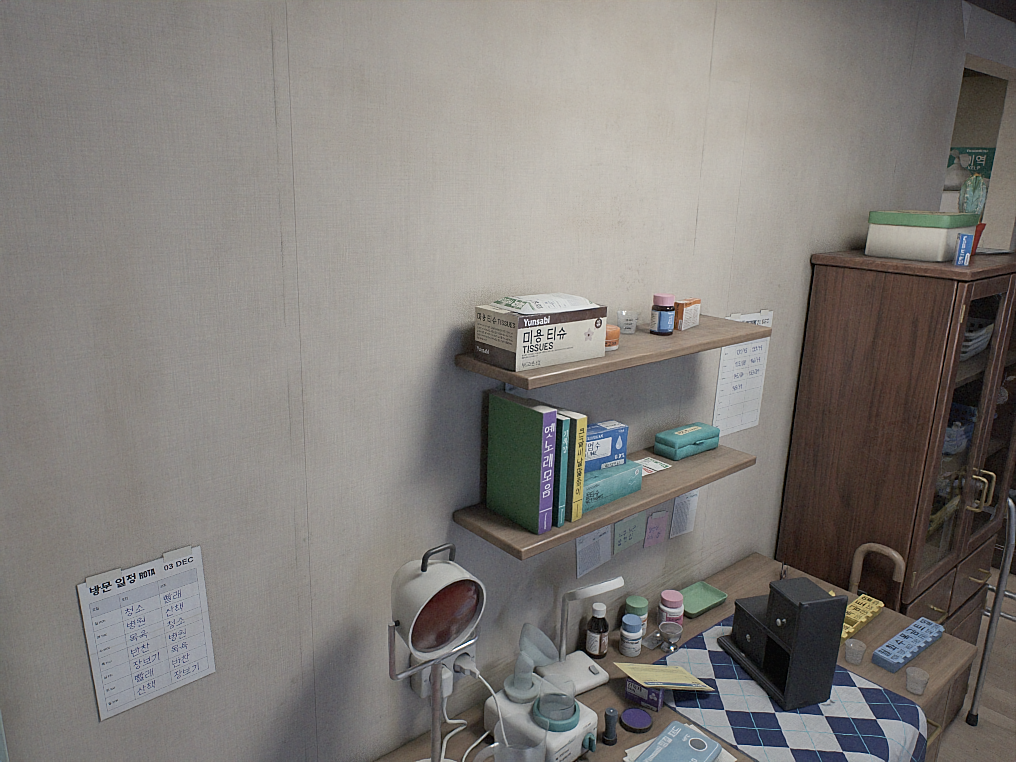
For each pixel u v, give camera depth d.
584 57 1.301
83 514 0.925
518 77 1.218
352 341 1.120
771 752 1.364
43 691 0.938
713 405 1.806
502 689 1.406
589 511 1.337
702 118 1.547
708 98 1.546
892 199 2.201
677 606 1.706
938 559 2.047
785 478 2.133
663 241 1.549
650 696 1.461
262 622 1.122
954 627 2.239
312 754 1.236
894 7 1.969
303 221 1.030
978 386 2.324
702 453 1.632
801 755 1.358
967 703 2.632
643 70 1.404
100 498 0.934
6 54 0.780
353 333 1.119
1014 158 3.154
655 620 1.759
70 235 0.852
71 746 0.975
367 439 1.175
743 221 1.724
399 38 1.066
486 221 1.237
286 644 1.158
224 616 1.079
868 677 1.579
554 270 1.363
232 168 0.953
